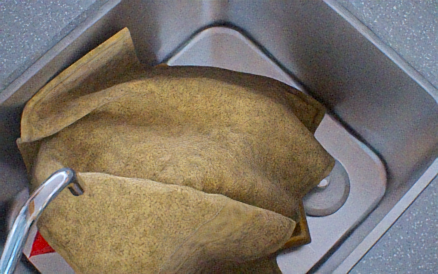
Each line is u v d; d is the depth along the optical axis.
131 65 0.666
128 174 0.548
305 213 0.661
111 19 0.578
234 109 0.595
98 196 0.517
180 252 0.538
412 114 0.590
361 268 0.486
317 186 0.668
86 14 0.557
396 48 0.551
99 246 0.526
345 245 0.614
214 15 0.726
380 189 0.693
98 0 0.555
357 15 0.562
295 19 0.633
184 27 0.706
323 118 0.717
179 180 0.529
